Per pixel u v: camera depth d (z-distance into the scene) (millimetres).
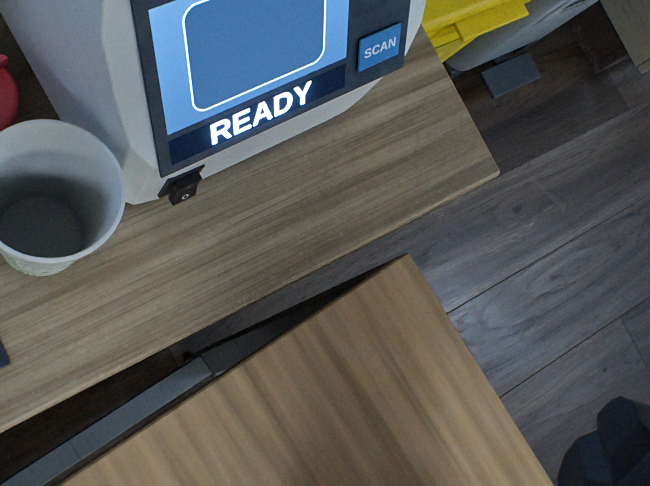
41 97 558
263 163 606
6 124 534
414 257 1504
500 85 1573
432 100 672
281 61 483
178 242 570
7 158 465
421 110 666
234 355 1052
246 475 564
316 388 596
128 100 433
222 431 565
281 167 610
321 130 629
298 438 582
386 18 518
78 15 412
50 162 492
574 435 1540
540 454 1505
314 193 615
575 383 1567
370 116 648
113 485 532
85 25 410
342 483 586
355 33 509
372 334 621
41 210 536
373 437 603
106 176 471
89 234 520
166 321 554
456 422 629
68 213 541
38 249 529
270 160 608
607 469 99
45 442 1213
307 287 1416
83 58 438
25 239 528
